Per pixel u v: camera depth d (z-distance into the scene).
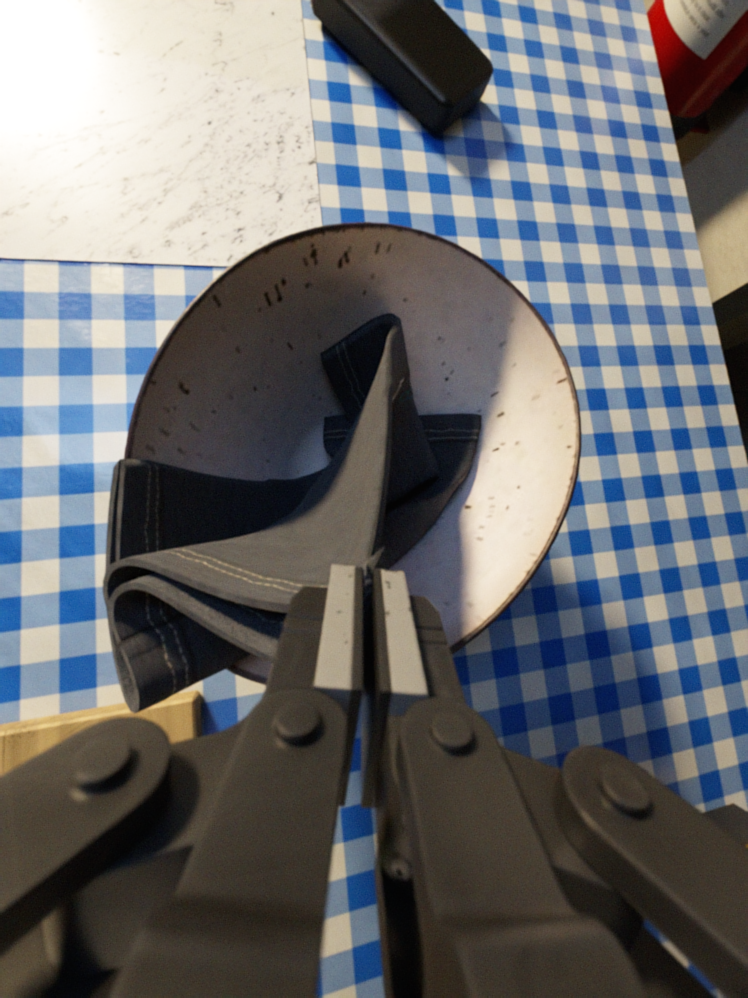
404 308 0.226
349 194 0.317
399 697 0.056
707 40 0.479
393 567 0.230
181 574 0.116
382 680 0.058
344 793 0.061
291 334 0.211
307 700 0.051
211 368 0.180
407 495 0.263
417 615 0.081
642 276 0.365
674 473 0.340
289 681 0.060
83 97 0.284
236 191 0.297
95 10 0.296
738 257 0.593
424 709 0.053
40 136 0.274
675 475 0.340
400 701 0.057
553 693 0.290
